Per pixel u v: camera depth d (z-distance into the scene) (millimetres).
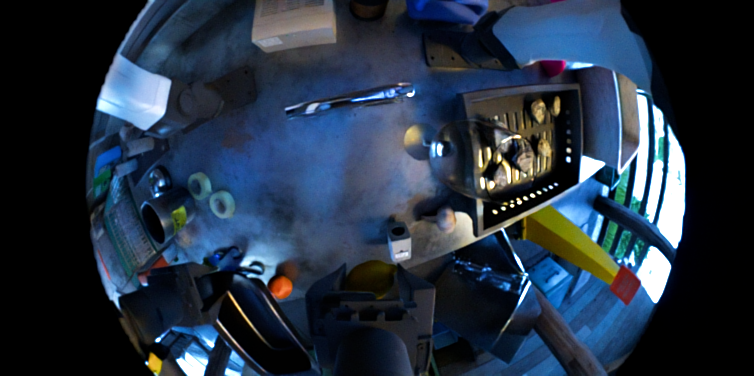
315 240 378
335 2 240
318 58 277
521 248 1689
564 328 803
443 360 1653
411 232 401
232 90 259
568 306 1484
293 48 265
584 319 1175
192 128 261
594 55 67
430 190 378
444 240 422
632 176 1147
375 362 90
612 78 209
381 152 342
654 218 707
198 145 283
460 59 296
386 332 125
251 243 361
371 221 381
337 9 252
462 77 317
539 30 105
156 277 116
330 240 382
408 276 186
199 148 285
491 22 178
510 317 813
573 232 992
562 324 843
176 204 255
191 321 124
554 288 1331
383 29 275
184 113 164
